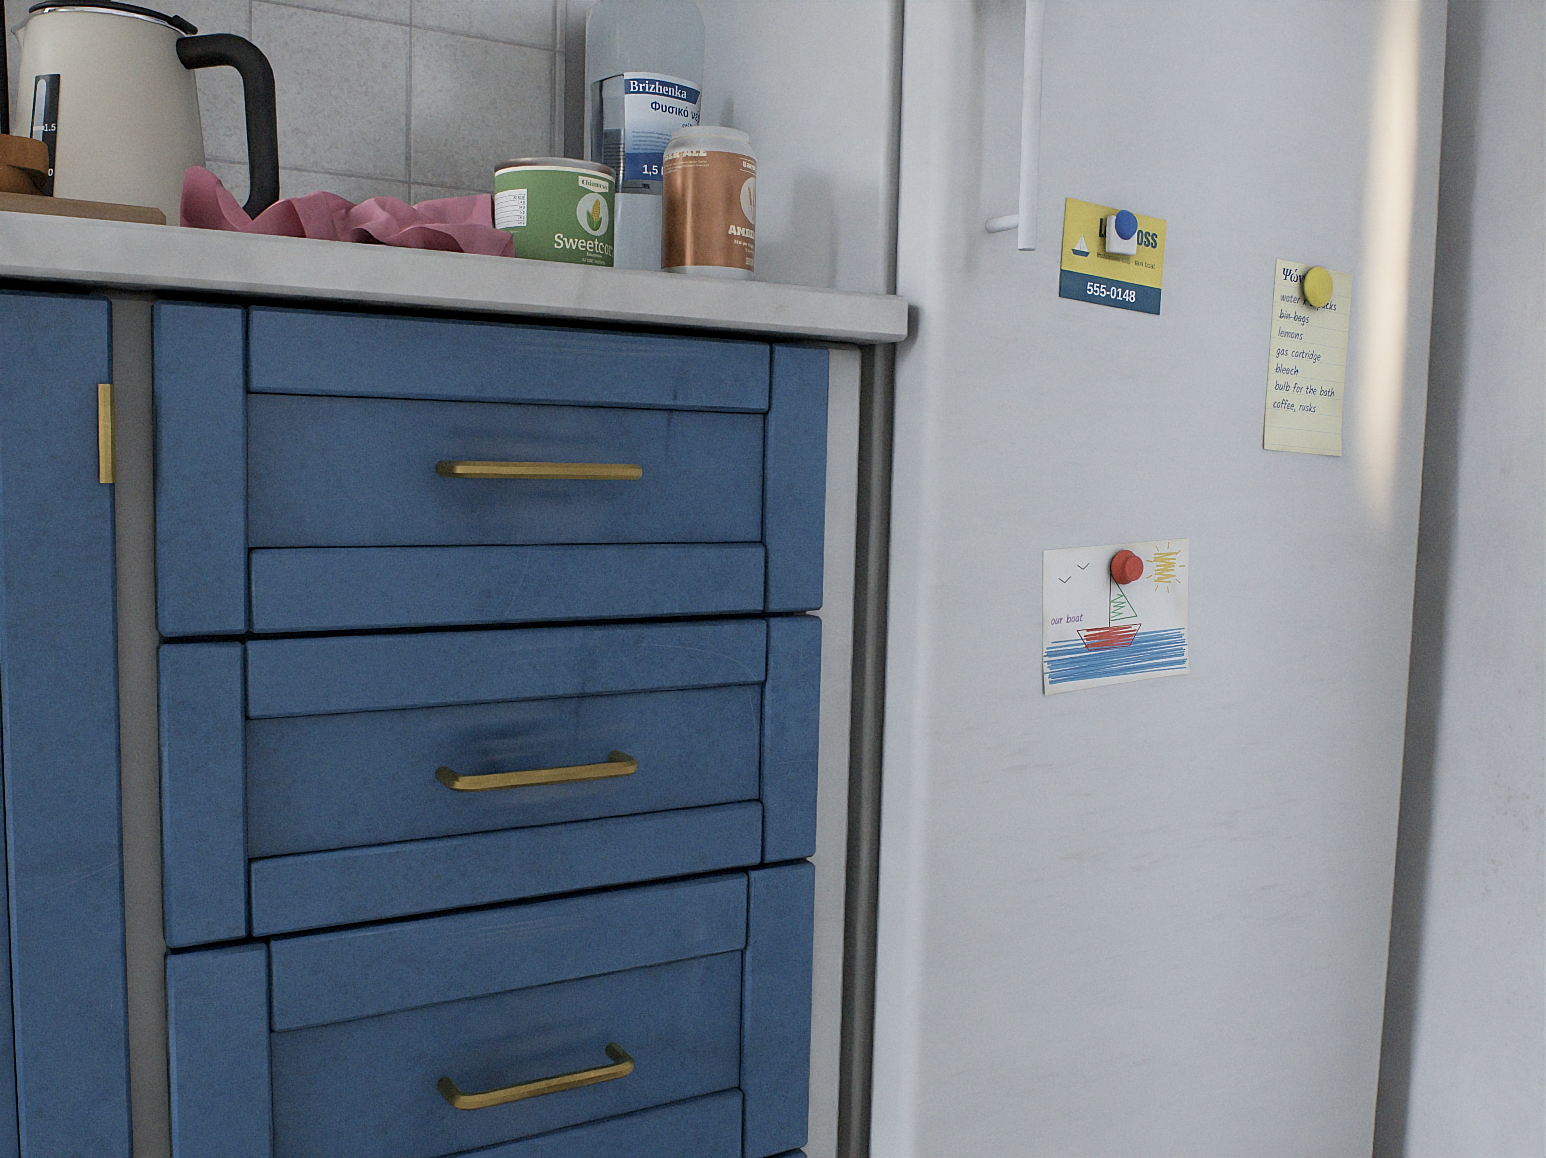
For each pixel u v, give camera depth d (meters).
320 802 0.790
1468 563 1.271
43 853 0.713
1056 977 1.050
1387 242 1.170
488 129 1.400
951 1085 1.006
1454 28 1.263
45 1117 0.724
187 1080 0.759
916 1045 0.988
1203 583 1.092
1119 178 1.008
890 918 0.998
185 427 0.729
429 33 1.360
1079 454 1.012
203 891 0.755
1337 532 1.170
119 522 0.736
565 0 1.428
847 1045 1.050
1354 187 1.142
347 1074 0.813
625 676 0.874
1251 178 1.078
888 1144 1.008
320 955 0.791
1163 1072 1.122
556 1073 0.883
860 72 1.000
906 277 0.960
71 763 0.716
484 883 0.839
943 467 0.950
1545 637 1.210
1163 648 1.075
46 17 1.025
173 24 1.064
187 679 0.741
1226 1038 1.158
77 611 0.711
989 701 0.990
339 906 0.794
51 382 0.695
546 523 0.845
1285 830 1.171
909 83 0.951
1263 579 1.127
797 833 0.952
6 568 0.692
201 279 0.713
